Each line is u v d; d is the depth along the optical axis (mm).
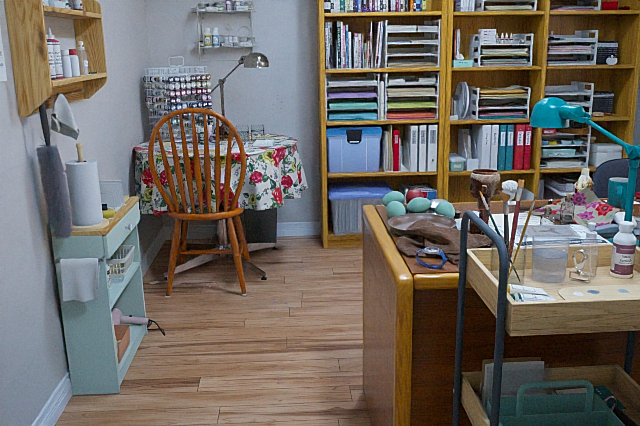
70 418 2372
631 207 1703
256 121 4381
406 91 4093
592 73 4382
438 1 4024
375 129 4140
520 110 4284
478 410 1495
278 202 3529
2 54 2014
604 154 4267
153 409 2425
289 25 4232
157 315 3275
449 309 1699
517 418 1427
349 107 4097
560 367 1759
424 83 4083
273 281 3715
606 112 4312
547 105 1896
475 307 1701
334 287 3606
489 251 1574
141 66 4006
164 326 3145
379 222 2106
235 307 3358
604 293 1420
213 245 4076
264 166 3511
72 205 2379
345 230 4230
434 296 1687
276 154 3576
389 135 4149
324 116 4061
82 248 2384
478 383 1665
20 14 2057
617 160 2495
